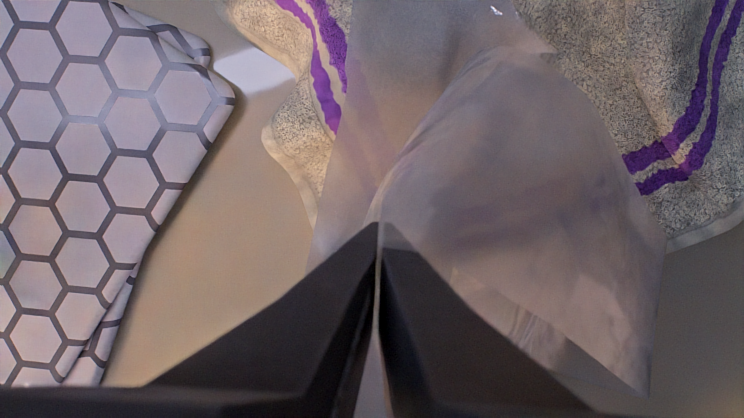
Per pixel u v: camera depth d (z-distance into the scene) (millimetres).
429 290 79
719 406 351
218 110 334
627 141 330
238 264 362
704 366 348
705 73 307
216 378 57
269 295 363
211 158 354
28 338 363
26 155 347
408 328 68
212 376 57
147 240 350
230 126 351
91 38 334
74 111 341
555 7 301
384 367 93
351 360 80
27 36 337
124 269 352
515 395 56
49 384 366
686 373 349
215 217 359
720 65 316
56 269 355
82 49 335
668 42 275
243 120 350
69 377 373
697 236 332
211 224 360
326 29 274
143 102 337
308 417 58
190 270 365
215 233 361
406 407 71
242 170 354
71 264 354
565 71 322
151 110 337
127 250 350
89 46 335
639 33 277
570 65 322
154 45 332
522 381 59
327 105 283
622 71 325
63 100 340
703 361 348
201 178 357
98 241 350
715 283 341
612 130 330
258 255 360
